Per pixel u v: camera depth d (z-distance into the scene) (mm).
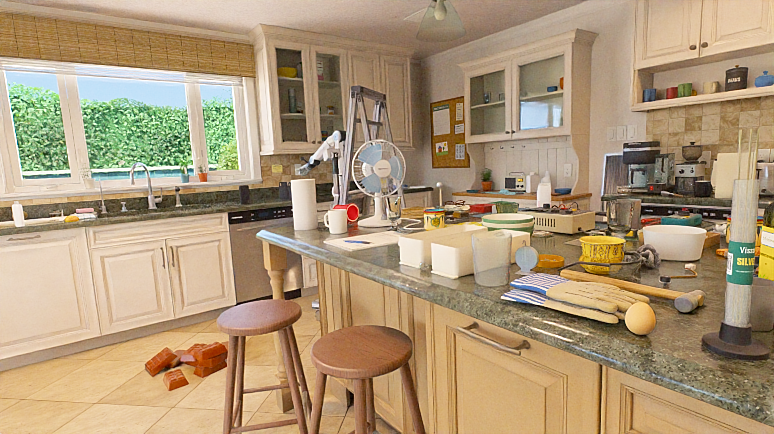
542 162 3884
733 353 568
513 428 844
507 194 3731
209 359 2431
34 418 2075
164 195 3532
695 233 1131
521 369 819
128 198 3378
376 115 3218
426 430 1551
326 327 2148
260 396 2180
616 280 865
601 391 691
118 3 2966
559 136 3624
